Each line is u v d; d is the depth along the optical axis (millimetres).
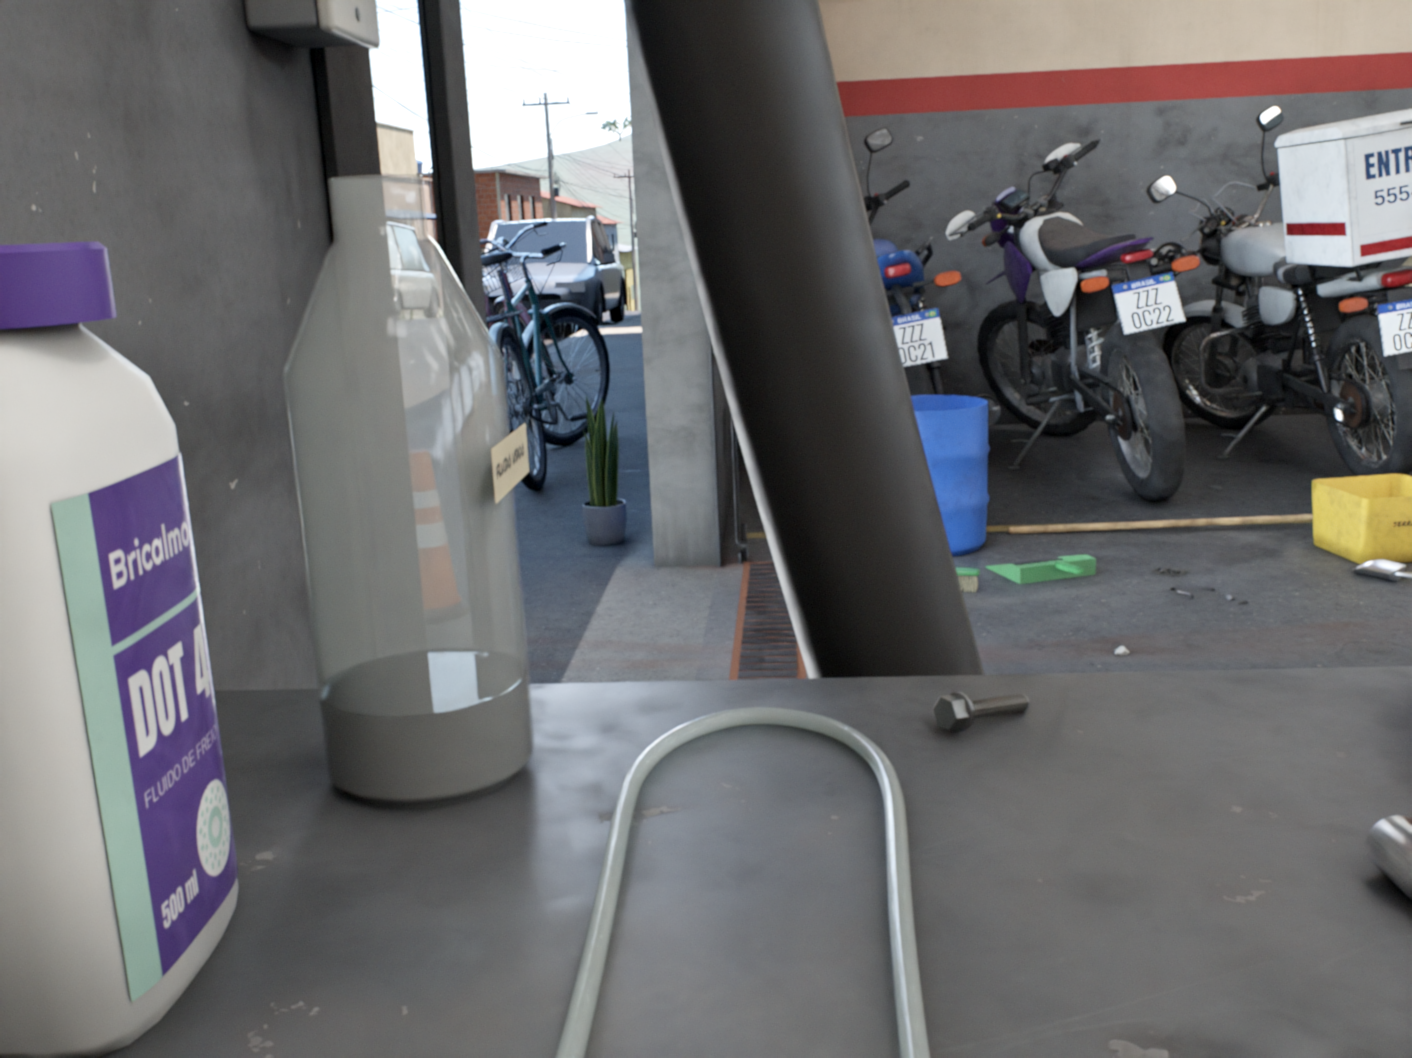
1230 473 5133
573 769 420
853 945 312
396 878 354
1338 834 355
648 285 3926
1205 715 441
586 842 370
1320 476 5005
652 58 511
